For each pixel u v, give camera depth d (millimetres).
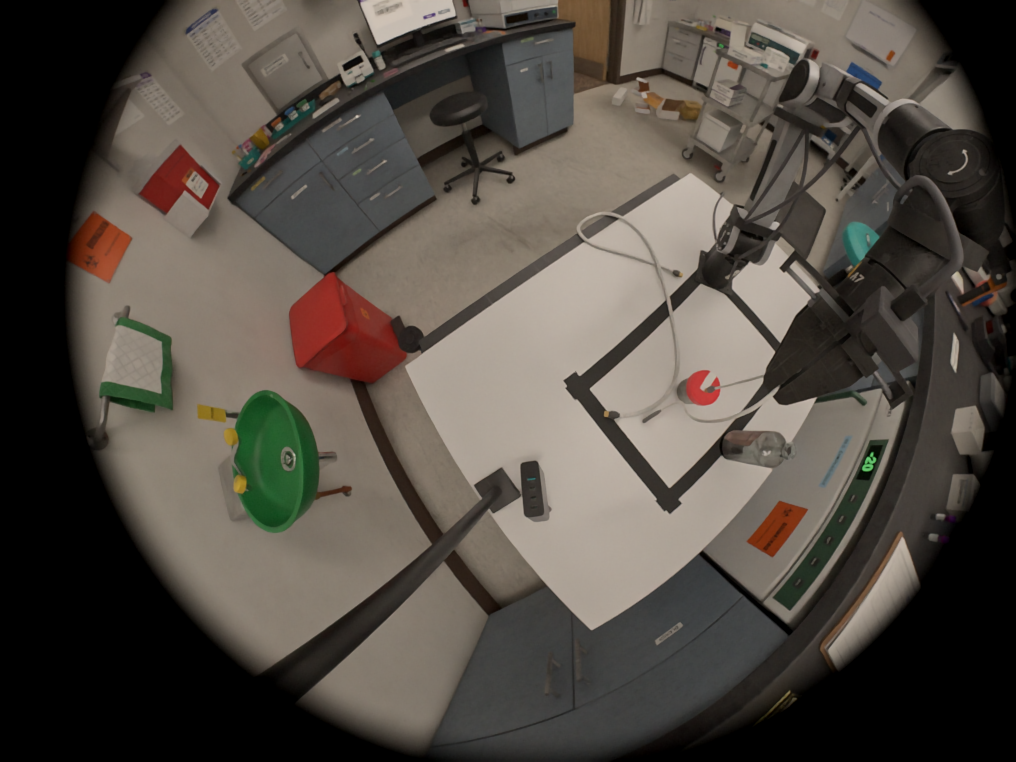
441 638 397
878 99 87
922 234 61
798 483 367
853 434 317
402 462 1016
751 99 1310
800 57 1207
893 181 115
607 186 1653
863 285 102
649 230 574
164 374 219
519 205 1630
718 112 1389
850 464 272
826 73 141
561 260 555
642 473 365
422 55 990
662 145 1846
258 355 613
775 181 298
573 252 562
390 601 82
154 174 253
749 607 199
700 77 2228
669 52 2266
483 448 405
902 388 79
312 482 314
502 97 1460
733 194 1574
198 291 438
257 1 411
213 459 278
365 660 201
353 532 522
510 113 1523
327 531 446
